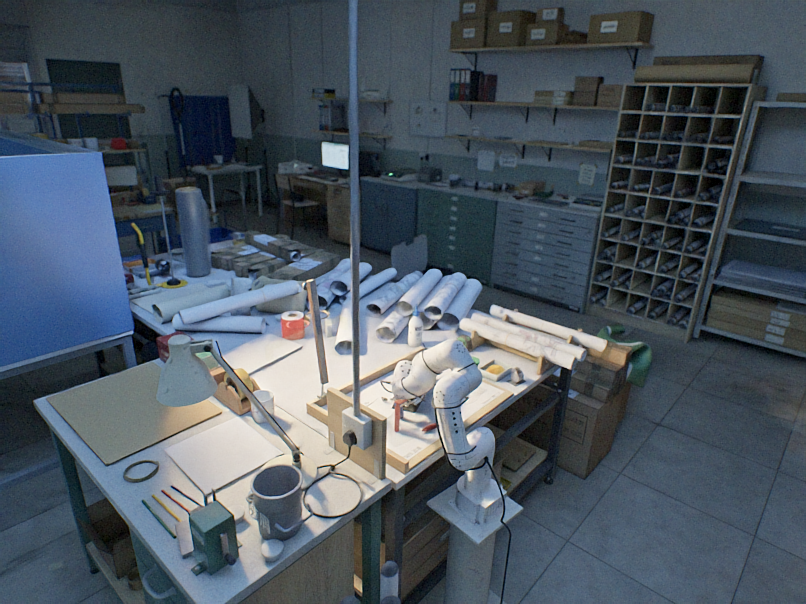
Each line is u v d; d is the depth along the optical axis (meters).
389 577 1.440
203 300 2.505
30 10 5.970
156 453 1.523
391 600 1.395
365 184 6.049
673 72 3.728
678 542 2.266
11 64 8.049
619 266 4.451
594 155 4.809
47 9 6.082
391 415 1.750
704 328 4.149
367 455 1.453
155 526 1.270
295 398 1.853
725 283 3.964
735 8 3.842
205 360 1.881
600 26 4.221
